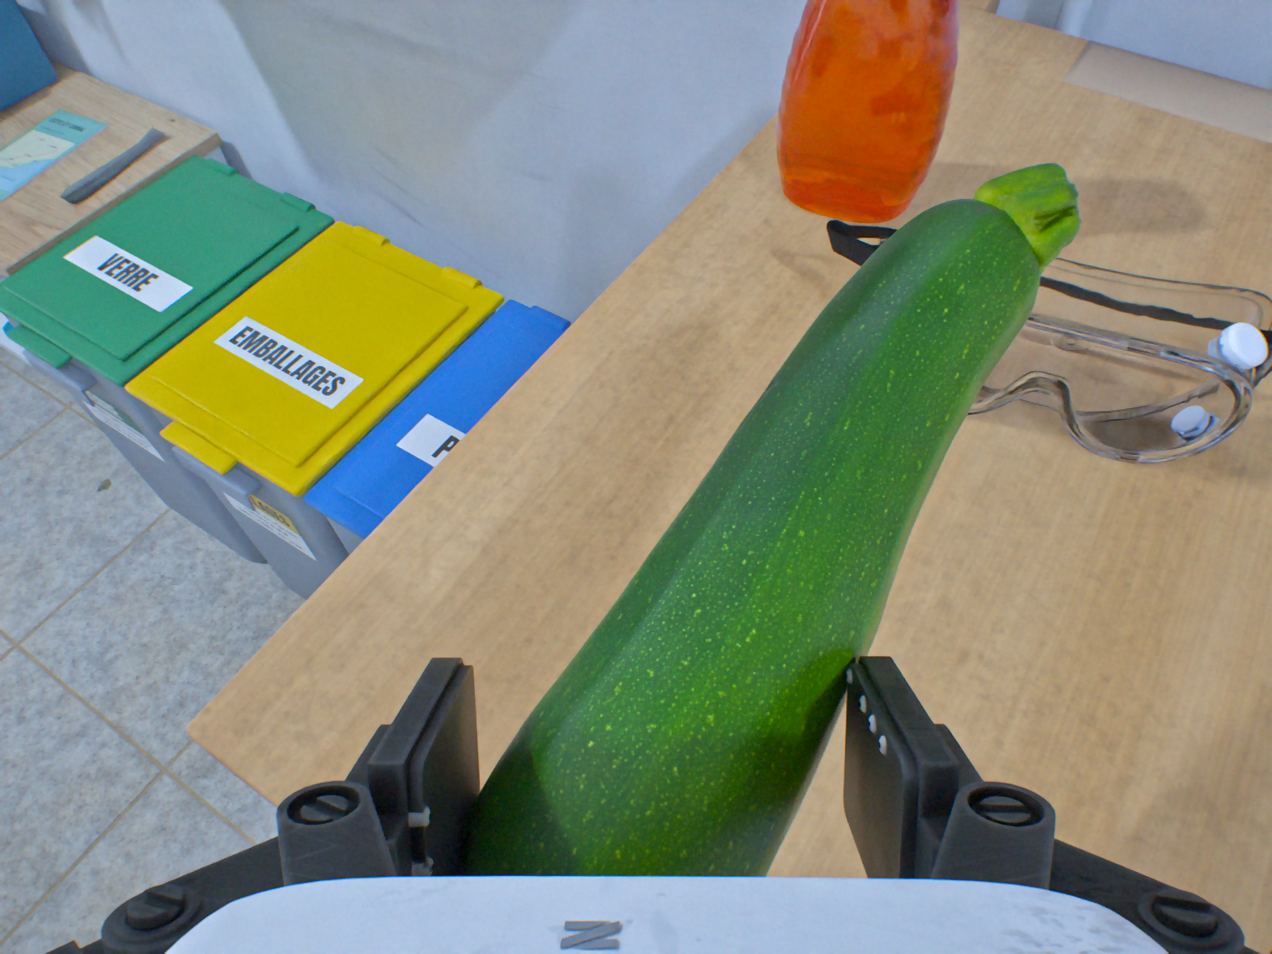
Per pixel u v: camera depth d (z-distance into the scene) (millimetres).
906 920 83
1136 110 503
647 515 345
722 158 832
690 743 143
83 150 1264
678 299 417
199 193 1196
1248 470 352
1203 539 333
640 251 983
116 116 1315
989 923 83
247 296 1082
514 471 359
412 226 1201
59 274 1104
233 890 109
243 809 1162
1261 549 330
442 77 967
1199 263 425
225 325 1043
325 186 1254
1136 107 504
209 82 1235
